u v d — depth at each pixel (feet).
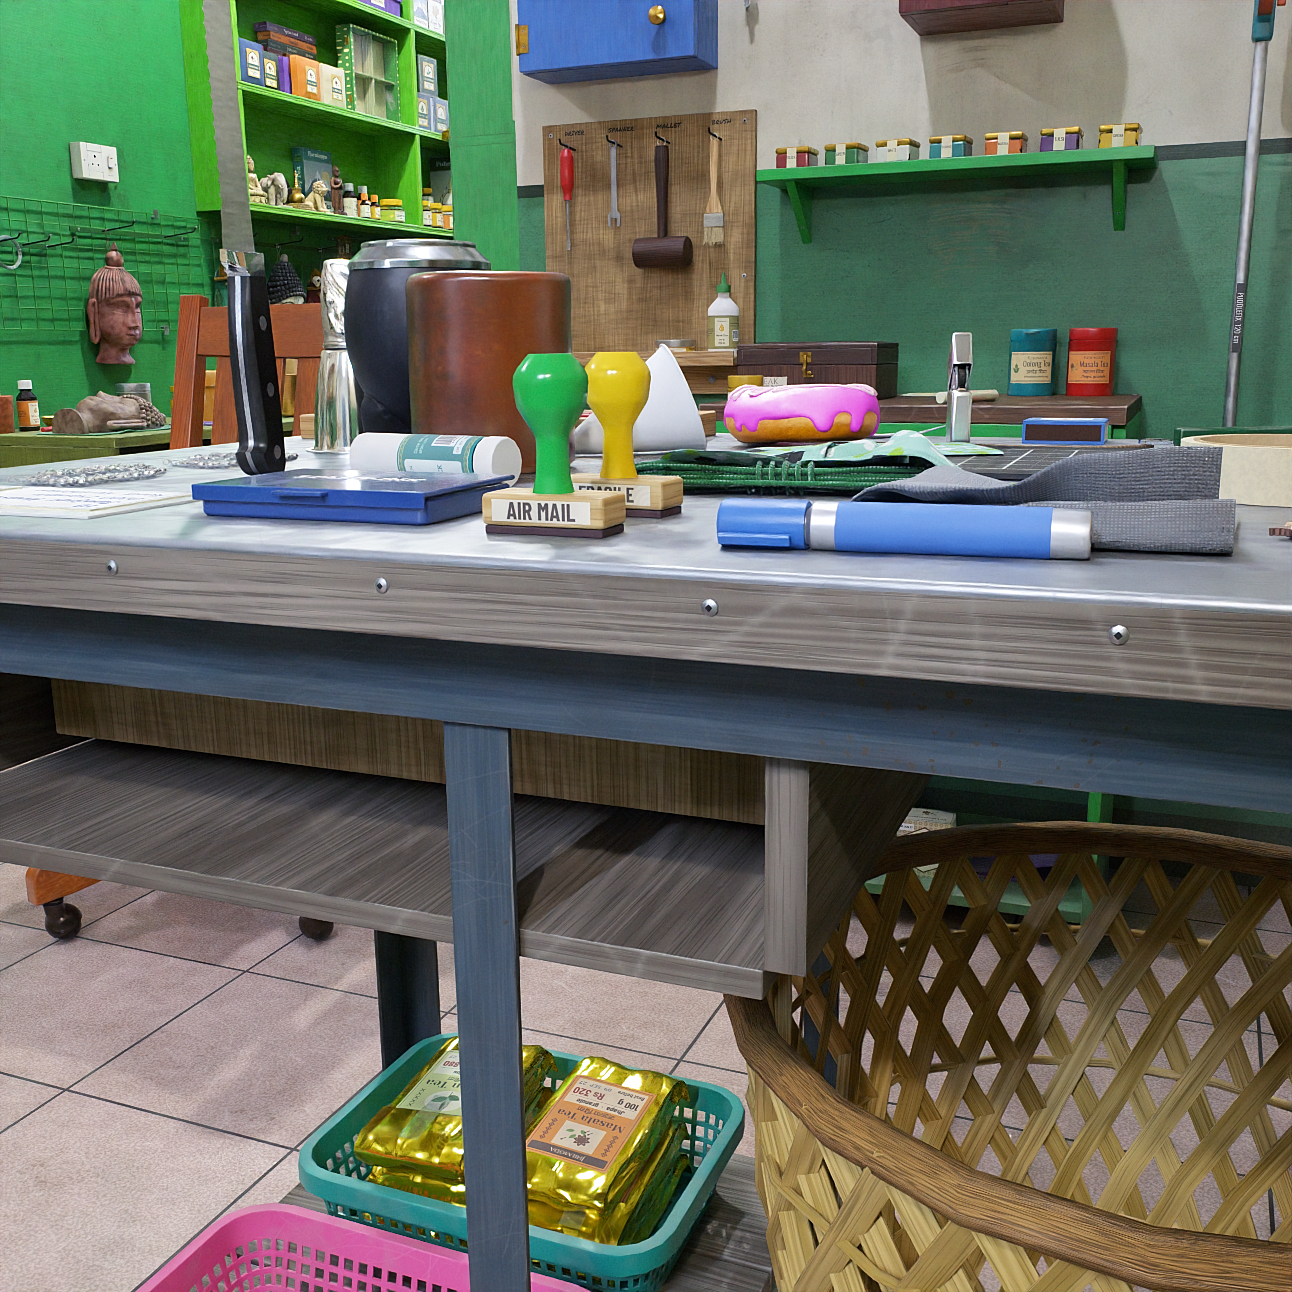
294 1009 6.015
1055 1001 2.958
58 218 10.993
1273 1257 1.550
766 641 1.342
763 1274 3.173
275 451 2.345
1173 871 7.368
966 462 2.354
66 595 1.693
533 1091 3.483
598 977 6.284
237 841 2.029
